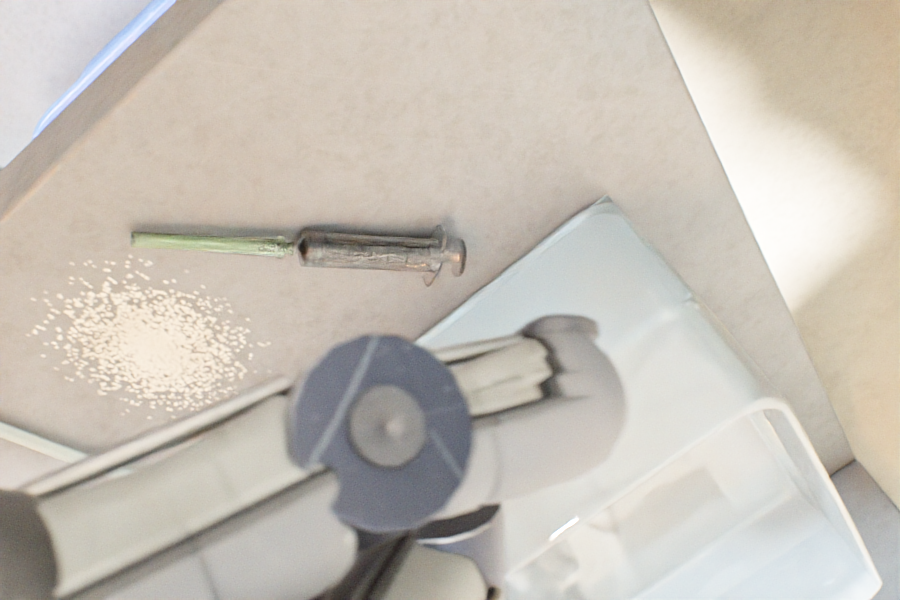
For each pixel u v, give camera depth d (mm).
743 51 953
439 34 287
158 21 279
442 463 68
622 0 304
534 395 76
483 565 86
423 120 307
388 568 78
